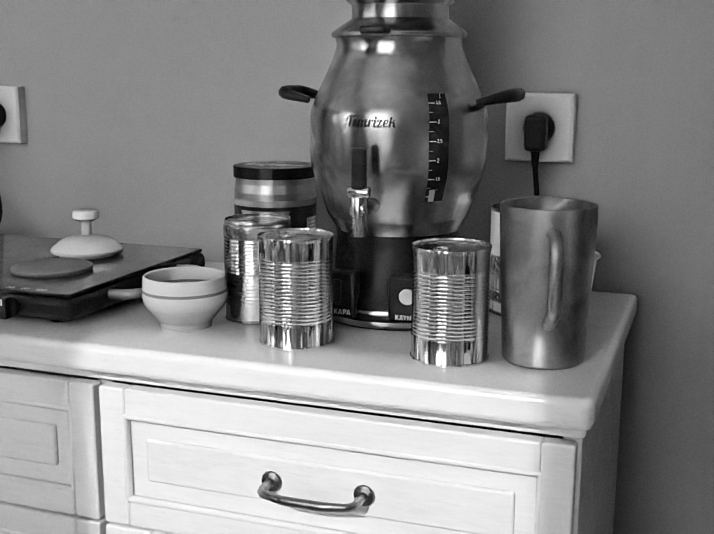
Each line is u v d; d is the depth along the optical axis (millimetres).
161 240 1482
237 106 1401
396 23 1025
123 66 1450
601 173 1251
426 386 897
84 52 1468
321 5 1333
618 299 1216
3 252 1294
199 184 1444
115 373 1009
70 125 1499
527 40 1251
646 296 1260
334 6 1327
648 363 1274
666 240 1239
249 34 1375
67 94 1491
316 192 1385
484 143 1076
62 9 1467
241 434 987
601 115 1238
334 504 926
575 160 1259
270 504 1001
